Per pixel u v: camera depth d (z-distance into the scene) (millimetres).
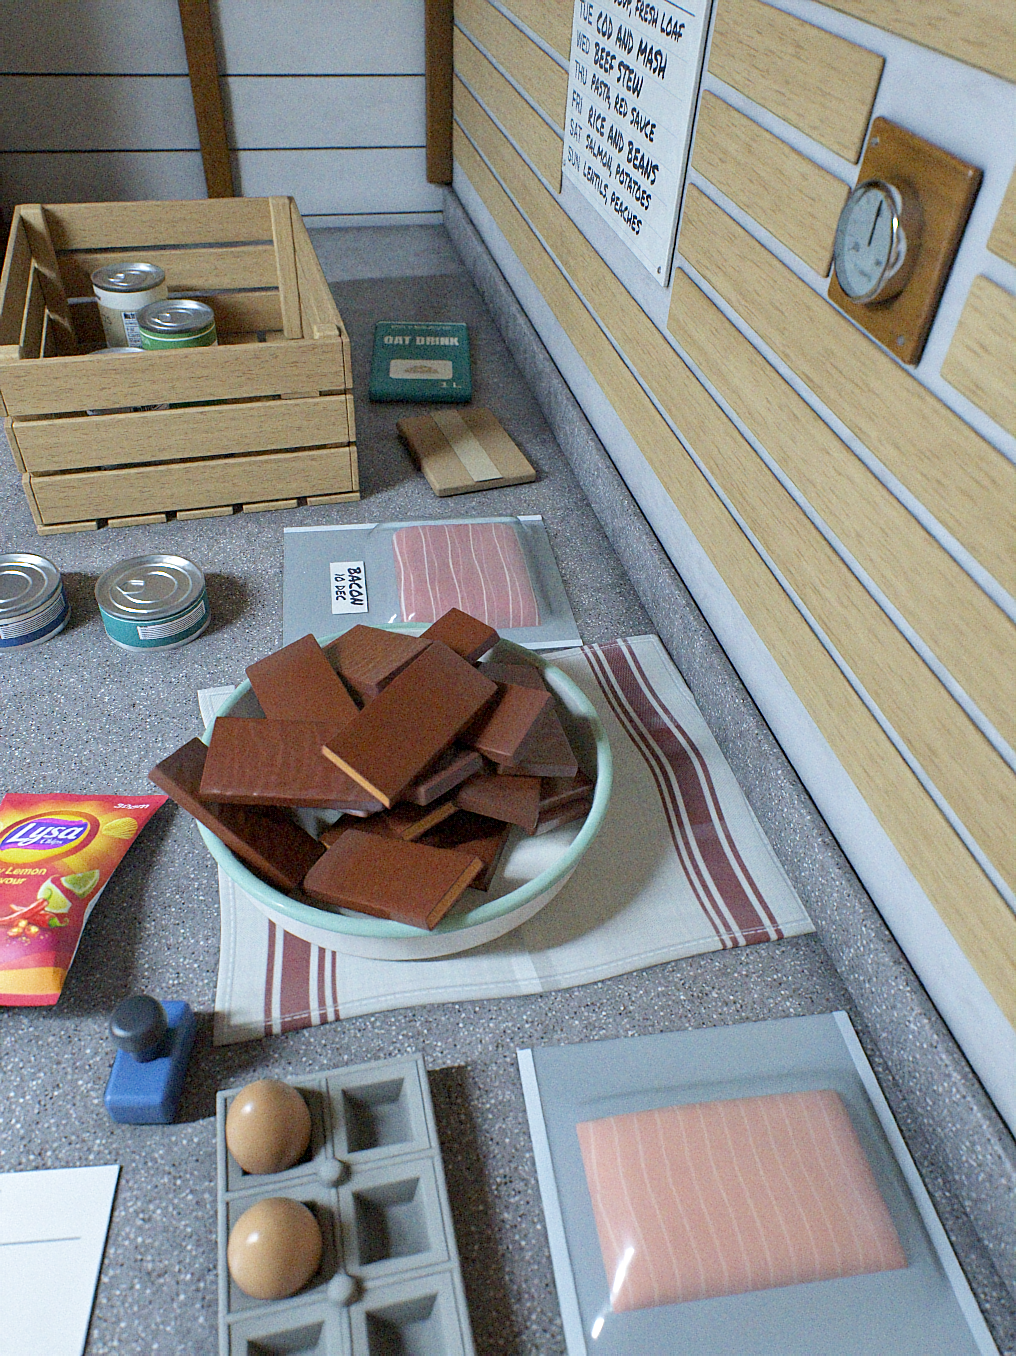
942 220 457
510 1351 470
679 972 620
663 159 754
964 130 448
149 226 1145
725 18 641
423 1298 465
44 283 1134
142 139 1445
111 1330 471
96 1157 527
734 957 630
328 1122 518
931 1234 513
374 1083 538
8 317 924
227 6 1364
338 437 949
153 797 697
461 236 1474
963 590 477
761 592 683
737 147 644
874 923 581
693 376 754
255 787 608
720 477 725
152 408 948
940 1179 536
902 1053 561
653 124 765
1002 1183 489
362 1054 573
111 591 823
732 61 638
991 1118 500
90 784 714
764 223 621
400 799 641
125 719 763
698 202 709
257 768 613
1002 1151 489
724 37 645
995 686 464
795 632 643
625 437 924
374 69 1449
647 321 828
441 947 602
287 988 600
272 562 919
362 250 1508
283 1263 448
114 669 804
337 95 1461
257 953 616
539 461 1072
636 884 666
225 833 613
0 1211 505
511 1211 515
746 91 625
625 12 794
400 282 1422
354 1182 498
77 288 1167
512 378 1215
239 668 811
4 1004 549
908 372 504
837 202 542
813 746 646
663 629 847
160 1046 536
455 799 623
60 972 560
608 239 907
